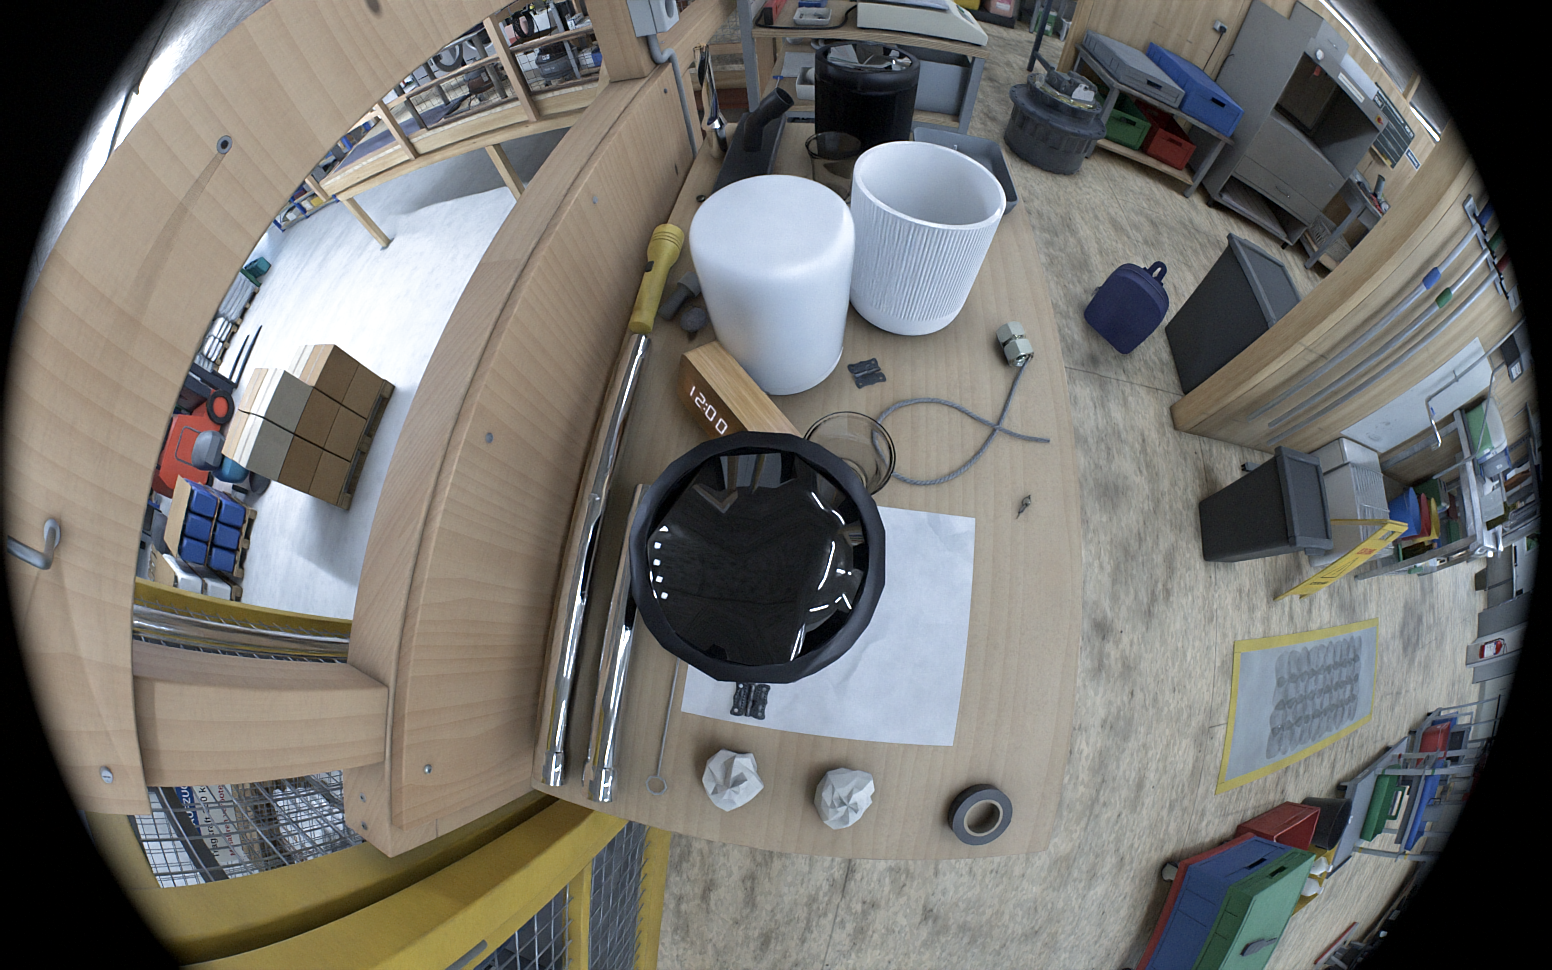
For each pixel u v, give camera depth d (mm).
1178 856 770
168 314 71
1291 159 1013
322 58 95
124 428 54
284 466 2147
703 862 965
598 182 460
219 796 345
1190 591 1084
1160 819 844
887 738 376
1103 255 1540
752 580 256
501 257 396
